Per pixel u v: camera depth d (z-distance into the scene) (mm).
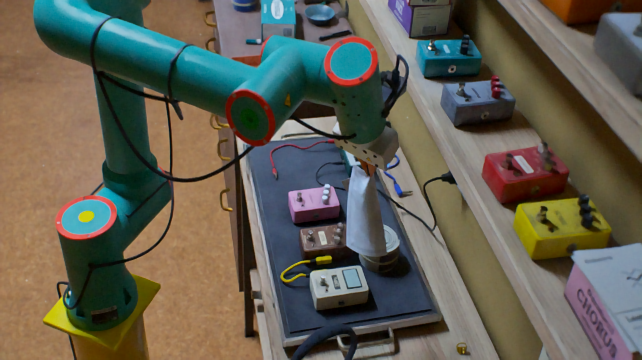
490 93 1123
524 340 1226
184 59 940
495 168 968
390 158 1082
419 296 1388
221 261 2594
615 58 672
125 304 1363
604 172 948
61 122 3234
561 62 721
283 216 1552
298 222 1529
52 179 2912
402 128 1833
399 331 1361
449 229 1549
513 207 965
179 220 2757
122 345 1387
